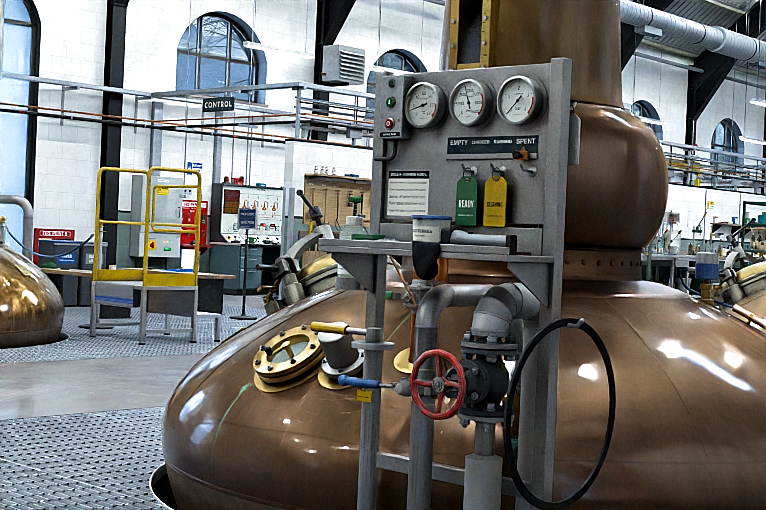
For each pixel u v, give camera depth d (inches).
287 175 607.14
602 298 168.36
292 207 605.46
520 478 118.82
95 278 414.14
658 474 141.88
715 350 161.97
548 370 124.16
